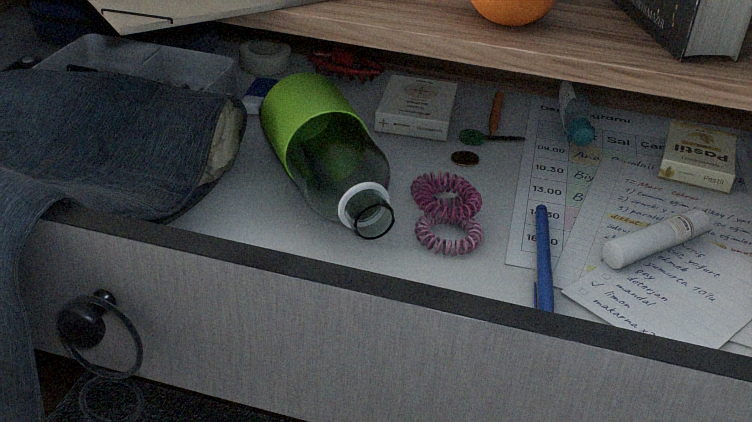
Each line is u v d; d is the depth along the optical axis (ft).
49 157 2.054
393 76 2.716
